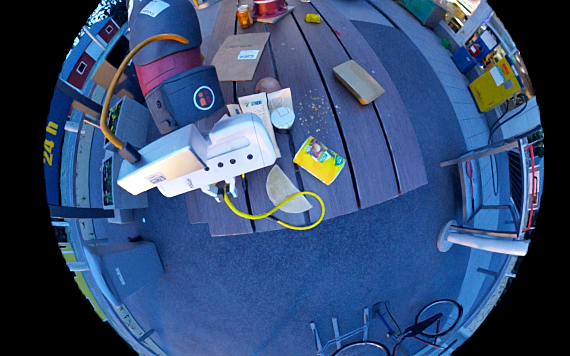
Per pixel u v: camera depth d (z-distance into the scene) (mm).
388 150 425
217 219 379
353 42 492
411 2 1401
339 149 410
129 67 770
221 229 374
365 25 1474
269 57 473
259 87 378
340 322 854
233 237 1037
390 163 402
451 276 834
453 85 1324
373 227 1037
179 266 966
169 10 61
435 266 910
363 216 1056
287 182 367
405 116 429
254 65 461
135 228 1014
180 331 710
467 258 851
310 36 496
